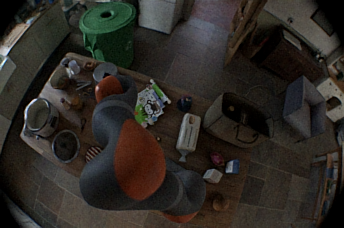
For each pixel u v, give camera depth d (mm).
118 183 270
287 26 2029
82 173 312
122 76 616
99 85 561
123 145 307
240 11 1999
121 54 1949
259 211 1839
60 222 1455
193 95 1262
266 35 2443
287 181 2039
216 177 933
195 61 2530
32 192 1504
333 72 1962
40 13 1458
